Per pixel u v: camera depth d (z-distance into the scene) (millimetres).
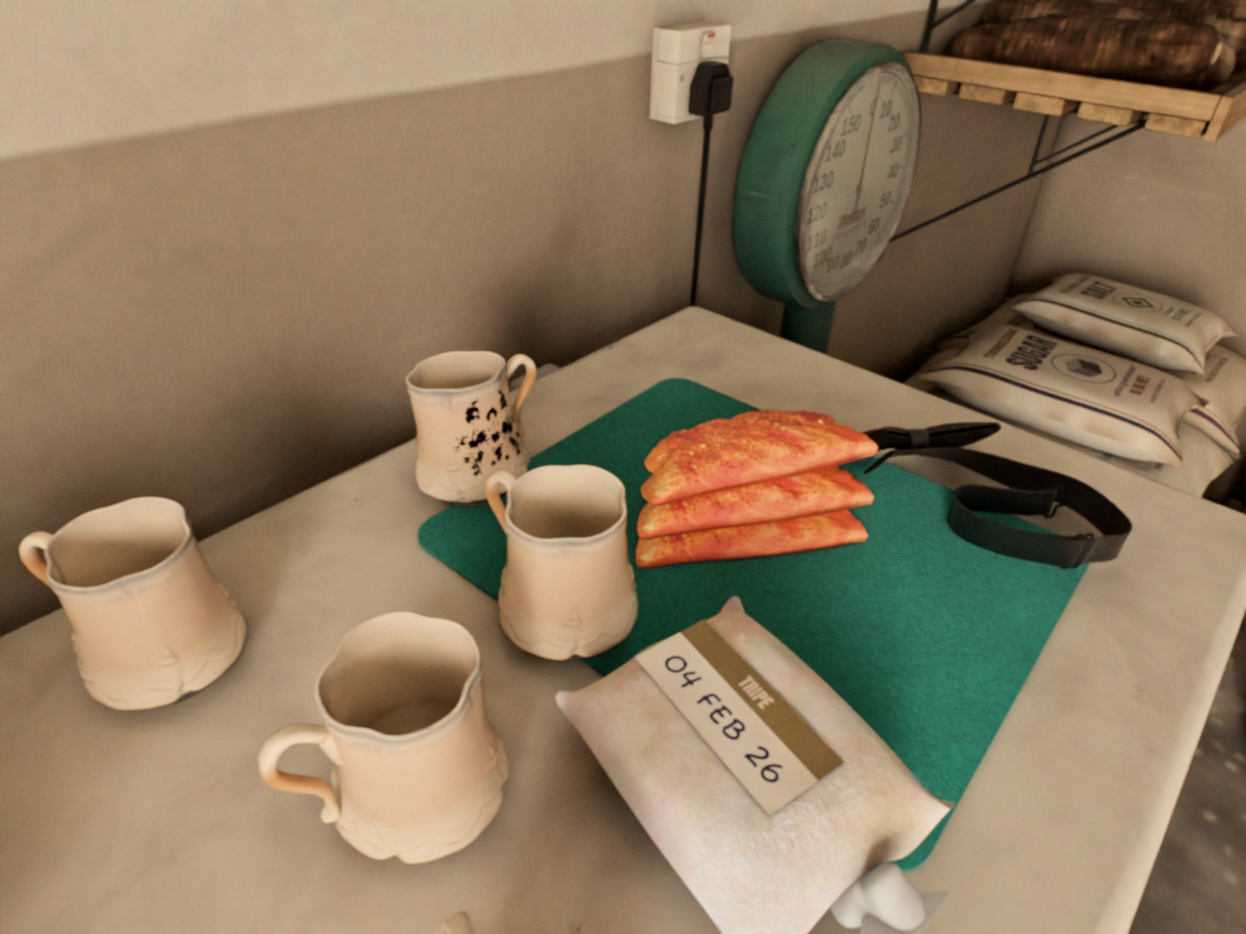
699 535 536
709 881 330
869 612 504
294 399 664
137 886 359
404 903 356
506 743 425
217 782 402
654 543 535
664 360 778
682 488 505
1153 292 1758
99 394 548
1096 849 384
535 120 733
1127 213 1915
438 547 545
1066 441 1412
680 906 358
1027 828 392
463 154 689
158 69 496
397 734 412
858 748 361
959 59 1141
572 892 362
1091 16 1088
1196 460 1410
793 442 533
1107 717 447
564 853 377
